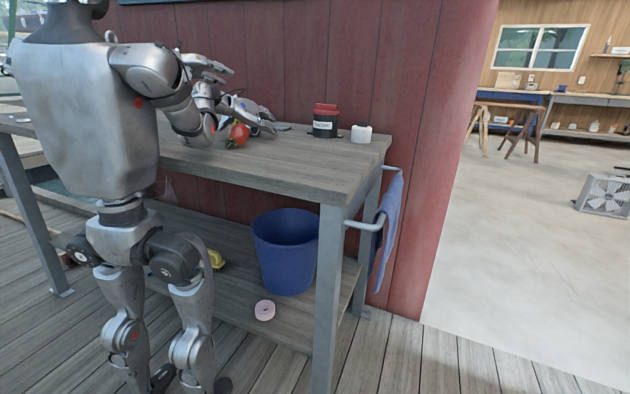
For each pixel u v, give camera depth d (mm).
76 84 461
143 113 545
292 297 1037
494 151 4432
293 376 1068
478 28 864
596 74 5078
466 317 1364
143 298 848
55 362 1078
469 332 1285
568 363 1165
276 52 1141
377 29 972
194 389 793
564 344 1248
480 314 1384
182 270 634
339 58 1054
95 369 1060
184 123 580
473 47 885
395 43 965
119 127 500
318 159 733
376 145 899
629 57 4845
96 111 477
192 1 1203
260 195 1435
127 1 1319
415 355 1168
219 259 1130
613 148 5004
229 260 1218
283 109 1217
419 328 1293
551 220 2342
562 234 2137
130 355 823
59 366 1065
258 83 1221
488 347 1217
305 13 1046
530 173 3480
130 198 623
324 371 788
